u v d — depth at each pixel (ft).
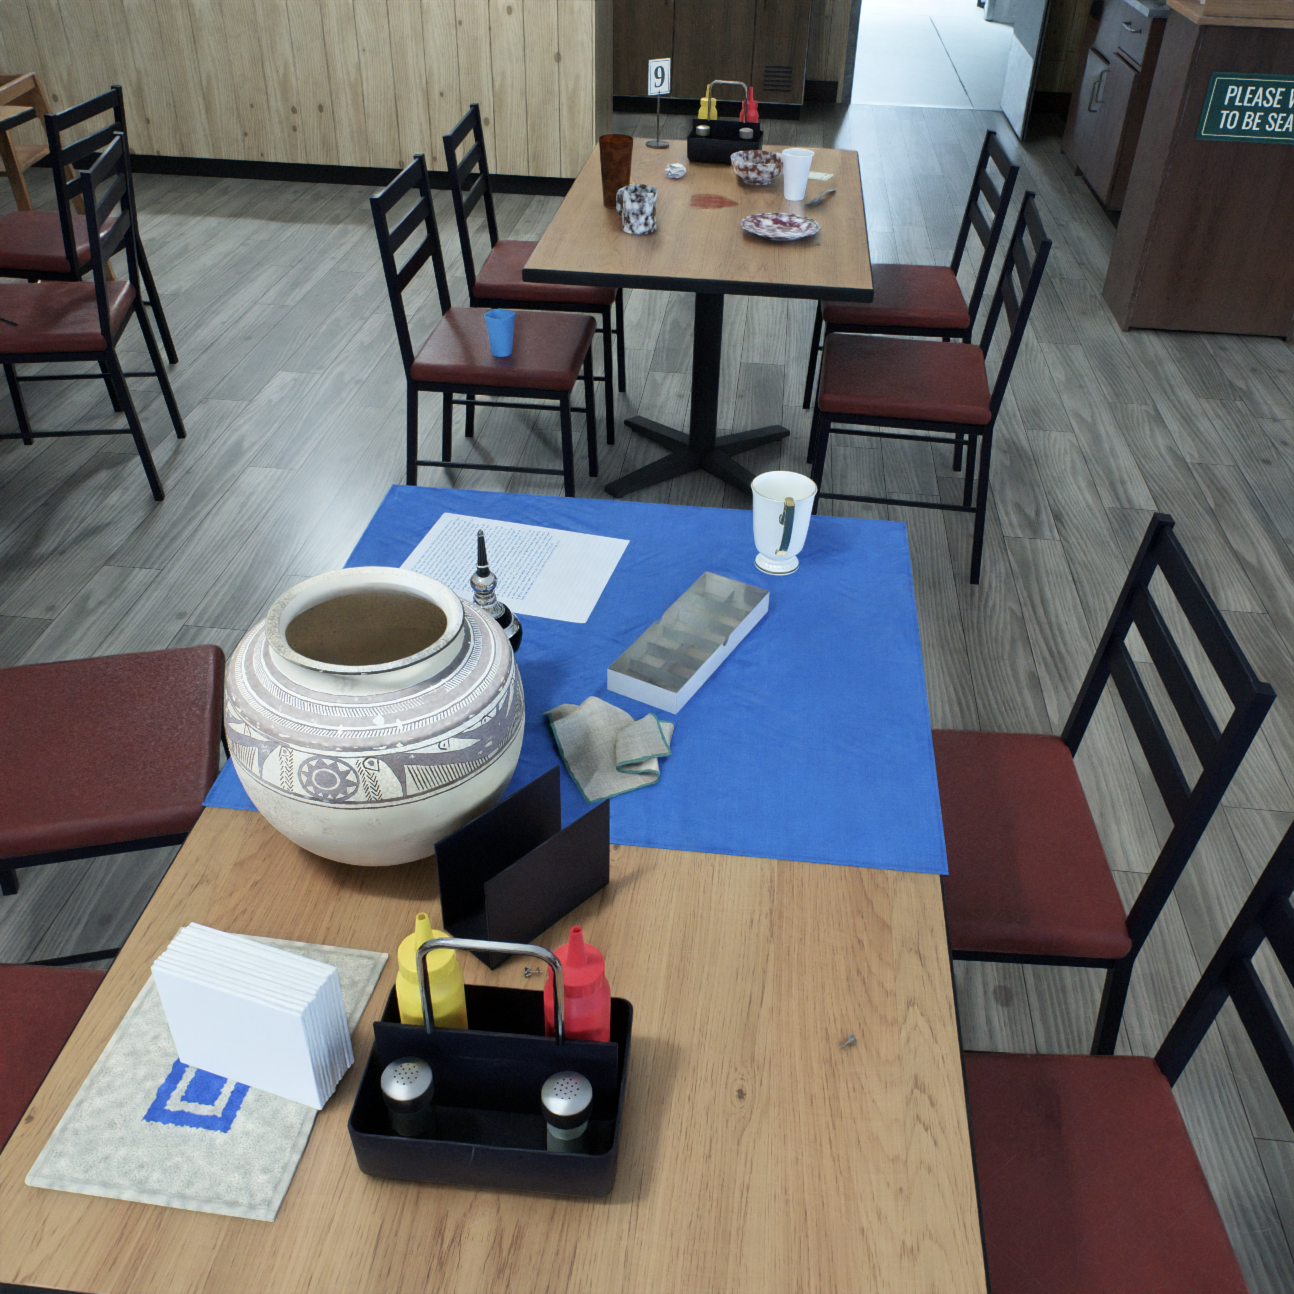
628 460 11.716
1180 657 5.001
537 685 4.760
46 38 18.268
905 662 4.945
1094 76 19.002
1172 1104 4.380
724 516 5.880
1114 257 15.386
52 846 5.397
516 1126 3.206
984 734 6.043
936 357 9.973
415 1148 2.962
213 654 6.432
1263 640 9.508
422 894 3.869
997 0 33.437
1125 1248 3.938
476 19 17.510
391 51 17.902
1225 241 14.078
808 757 4.451
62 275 11.557
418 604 4.145
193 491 11.007
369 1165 3.028
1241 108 13.263
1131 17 17.426
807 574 5.471
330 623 4.136
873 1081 3.356
